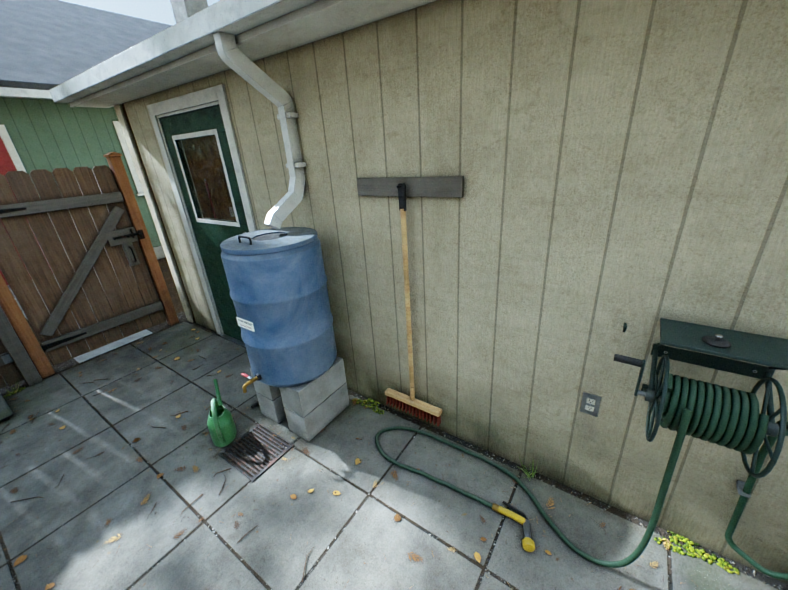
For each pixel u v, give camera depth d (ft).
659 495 4.022
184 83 7.970
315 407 7.137
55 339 10.187
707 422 3.576
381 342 7.307
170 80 7.590
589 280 4.531
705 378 4.189
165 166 9.912
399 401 7.284
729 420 3.496
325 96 5.884
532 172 4.459
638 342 4.464
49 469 7.035
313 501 5.950
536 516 5.459
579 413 5.288
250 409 8.220
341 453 6.837
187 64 6.432
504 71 4.240
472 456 6.561
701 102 3.391
